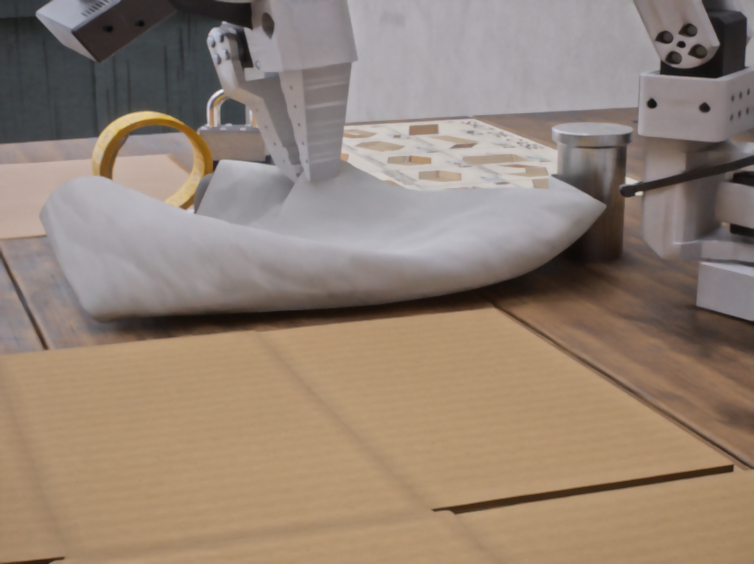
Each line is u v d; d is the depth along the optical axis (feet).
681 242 1.967
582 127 2.241
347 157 3.068
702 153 1.932
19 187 2.805
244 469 1.432
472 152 3.116
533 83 4.626
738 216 1.944
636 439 1.500
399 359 1.752
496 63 4.866
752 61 3.487
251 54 2.210
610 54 4.137
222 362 1.744
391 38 5.750
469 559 1.241
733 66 1.928
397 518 1.324
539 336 1.903
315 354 1.771
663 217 1.965
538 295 2.085
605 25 4.140
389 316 1.992
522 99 4.717
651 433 1.516
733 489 1.374
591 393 1.634
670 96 1.893
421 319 1.906
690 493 1.367
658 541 1.269
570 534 1.285
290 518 1.322
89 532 1.292
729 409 1.640
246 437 1.513
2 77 7.827
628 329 1.929
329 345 1.804
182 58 8.095
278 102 2.276
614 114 3.605
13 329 1.941
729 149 1.945
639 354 1.830
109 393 1.641
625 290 2.106
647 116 1.917
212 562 1.236
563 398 1.619
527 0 4.585
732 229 1.974
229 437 1.513
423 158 3.054
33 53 7.836
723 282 1.965
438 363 1.737
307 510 1.339
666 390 1.703
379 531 1.295
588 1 4.214
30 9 7.687
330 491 1.380
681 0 1.849
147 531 1.295
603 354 1.831
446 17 5.209
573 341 1.882
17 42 7.790
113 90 8.007
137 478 1.410
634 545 1.262
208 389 1.653
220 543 1.274
